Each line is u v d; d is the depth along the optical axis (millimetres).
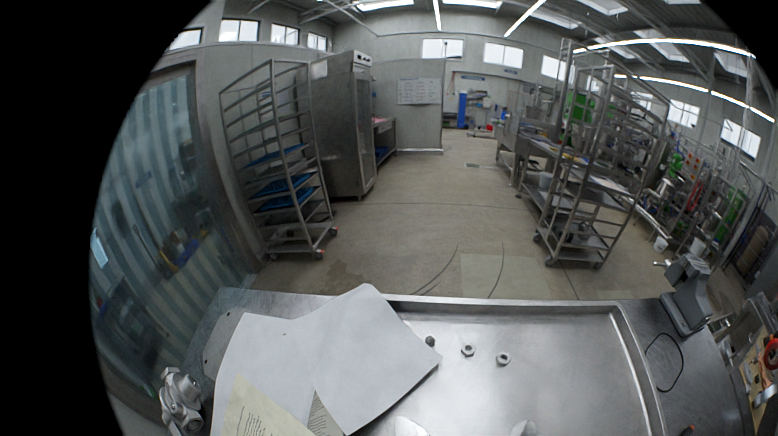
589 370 251
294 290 1397
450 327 294
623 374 242
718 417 131
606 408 208
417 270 1656
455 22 4640
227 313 239
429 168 3501
